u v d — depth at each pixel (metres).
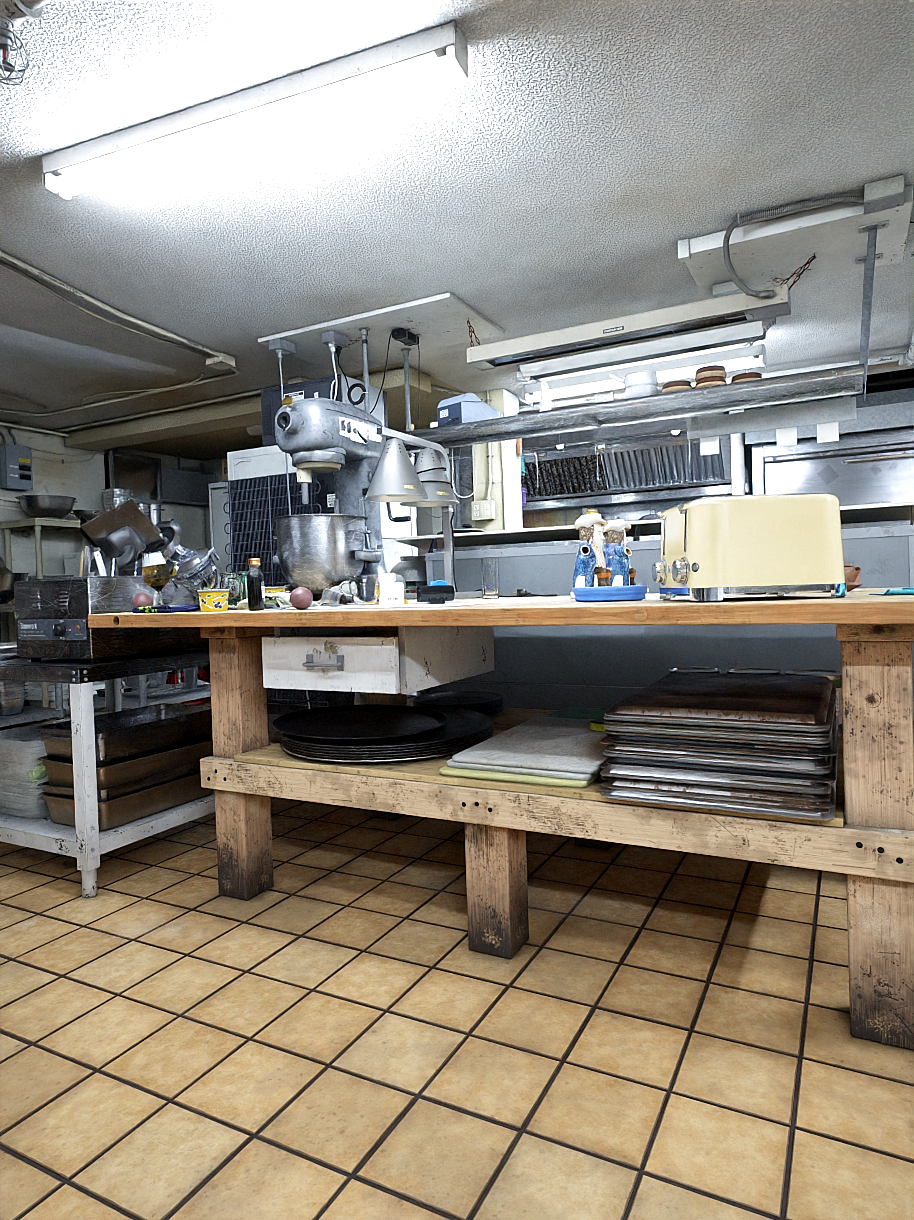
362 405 3.650
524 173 2.176
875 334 3.760
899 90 1.864
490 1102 1.317
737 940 1.873
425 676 1.989
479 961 1.809
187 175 2.131
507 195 2.296
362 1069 1.419
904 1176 1.131
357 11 1.549
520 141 2.019
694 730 1.580
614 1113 1.280
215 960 1.858
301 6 1.531
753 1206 1.085
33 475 5.165
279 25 1.580
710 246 2.597
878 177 2.268
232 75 1.727
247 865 2.207
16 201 2.243
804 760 1.481
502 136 1.994
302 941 1.943
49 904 2.235
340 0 1.519
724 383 2.771
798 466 4.892
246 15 1.551
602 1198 1.106
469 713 2.460
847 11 1.597
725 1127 1.240
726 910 2.049
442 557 3.187
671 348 3.644
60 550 5.328
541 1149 1.205
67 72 1.702
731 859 2.409
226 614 1.973
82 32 1.584
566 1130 1.244
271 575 3.706
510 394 4.638
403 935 1.957
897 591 1.526
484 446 4.623
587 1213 1.081
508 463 4.591
